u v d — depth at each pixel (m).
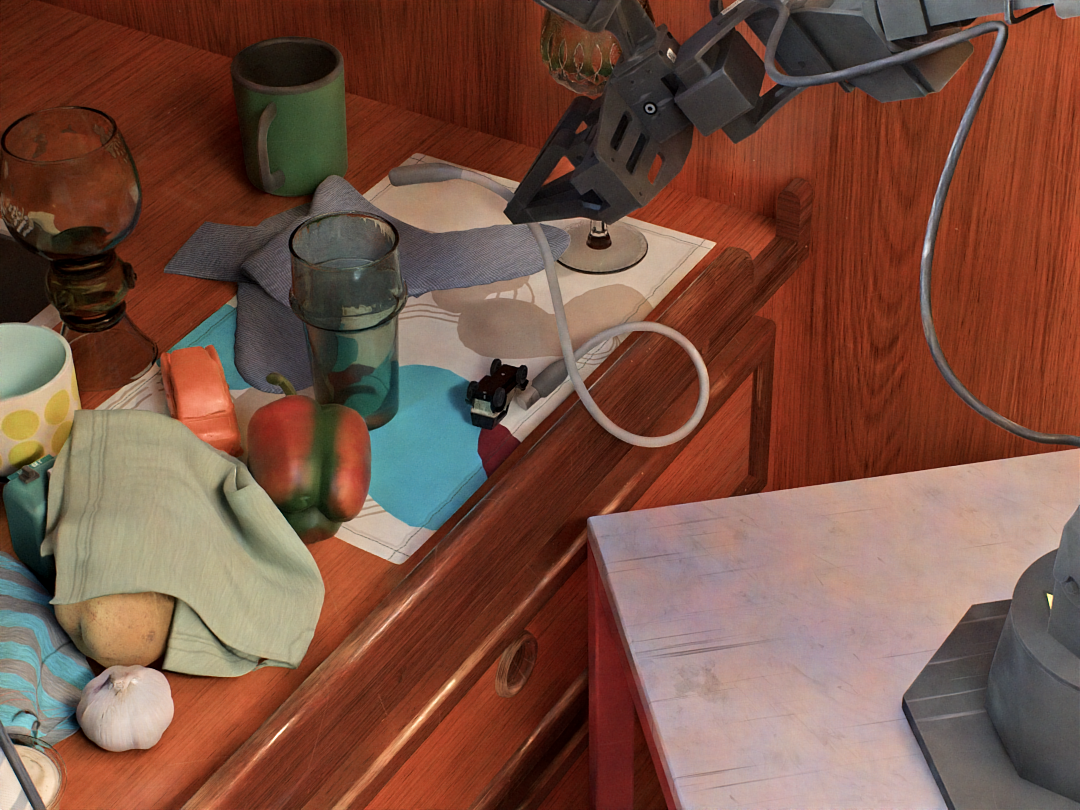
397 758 1.272
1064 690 1.083
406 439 1.410
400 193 1.646
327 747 1.198
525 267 1.558
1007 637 1.124
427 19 1.686
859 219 1.571
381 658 1.221
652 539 1.294
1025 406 1.581
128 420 1.302
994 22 1.005
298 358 1.477
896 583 1.259
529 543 1.343
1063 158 1.457
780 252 1.574
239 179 1.668
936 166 1.513
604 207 1.211
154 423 1.305
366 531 1.339
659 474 1.485
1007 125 1.466
